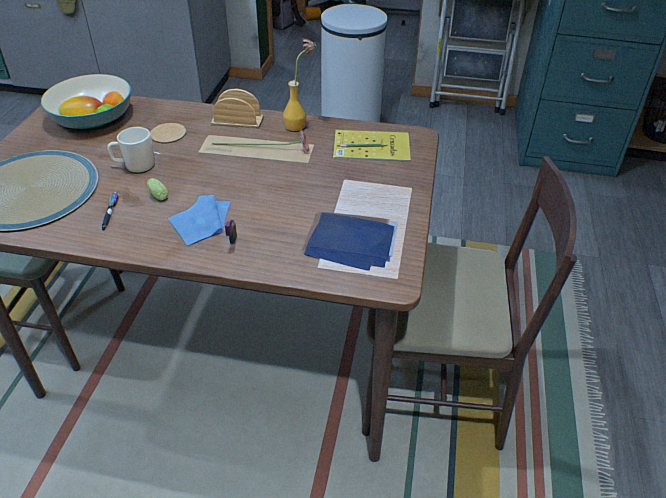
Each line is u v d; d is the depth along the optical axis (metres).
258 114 1.736
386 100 3.370
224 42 3.322
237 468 1.731
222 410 1.873
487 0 2.966
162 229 1.374
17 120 3.155
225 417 1.855
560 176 1.471
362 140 1.658
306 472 1.726
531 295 2.266
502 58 3.106
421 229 1.391
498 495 1.683
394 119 3.216
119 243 1.336
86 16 2.913
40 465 1.719
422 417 1.868
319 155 1.610
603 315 2.201
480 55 3.114
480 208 2.660
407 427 1.841
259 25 3.352
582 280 2.336
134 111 1.768
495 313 1.580
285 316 2.167
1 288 2.240
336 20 2.687
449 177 2.830
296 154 1.610
